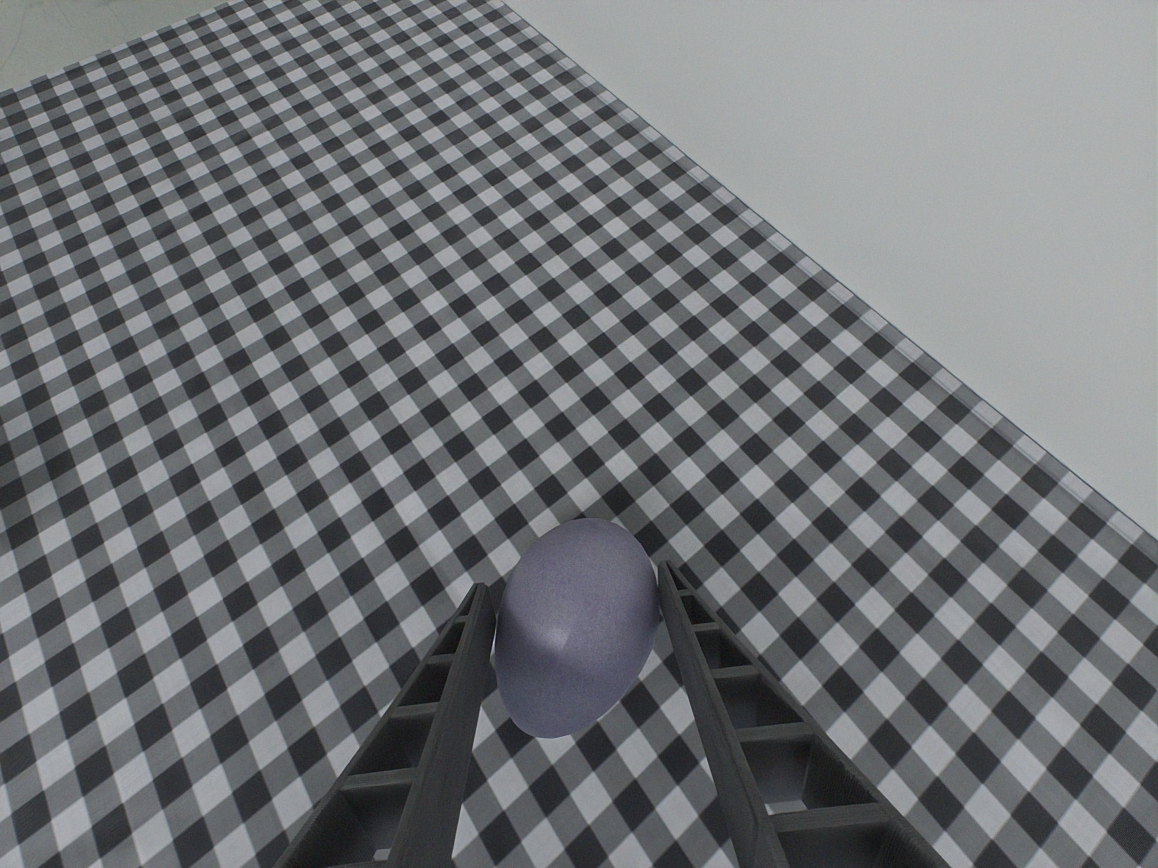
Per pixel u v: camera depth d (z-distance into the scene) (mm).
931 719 150
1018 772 145
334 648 161
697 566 169
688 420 190
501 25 289
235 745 151
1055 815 141
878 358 198
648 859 138
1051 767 145
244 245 228
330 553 173
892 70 145
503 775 147
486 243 226
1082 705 151
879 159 165
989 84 129
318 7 299
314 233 230
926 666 155
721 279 215
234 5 301
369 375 200
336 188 241
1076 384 158
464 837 141
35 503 182
